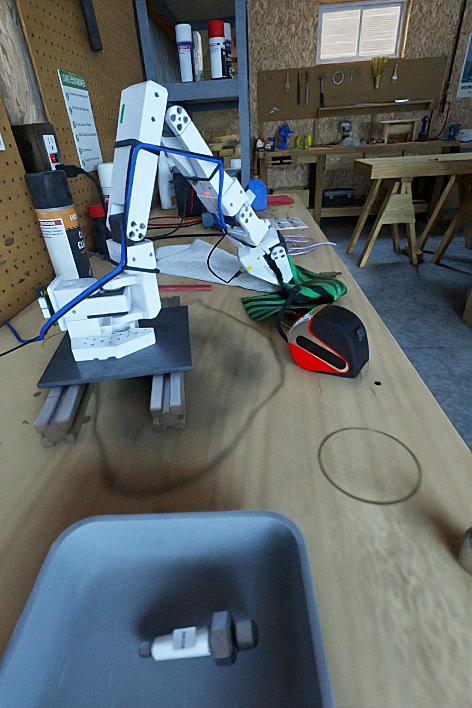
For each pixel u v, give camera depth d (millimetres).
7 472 313
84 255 653
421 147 4029
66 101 792
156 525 224
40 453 330
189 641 186
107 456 322
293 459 307
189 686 183
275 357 446
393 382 389
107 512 274
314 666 161
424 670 184
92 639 203
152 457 318
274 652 193
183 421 341
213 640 181
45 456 327
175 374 373
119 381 421
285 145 4429
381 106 4385
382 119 4506
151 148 336
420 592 215
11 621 215
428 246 3679
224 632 182
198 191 445
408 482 281
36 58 690
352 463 300
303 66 4275
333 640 197
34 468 315
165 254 860
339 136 4627
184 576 229
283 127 4332
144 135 339
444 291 2704
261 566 231
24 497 290
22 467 317
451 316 2358
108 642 201
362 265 3248
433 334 2176
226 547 232
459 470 287
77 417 352
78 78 849
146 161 349
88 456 324
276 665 188
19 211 631
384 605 210
